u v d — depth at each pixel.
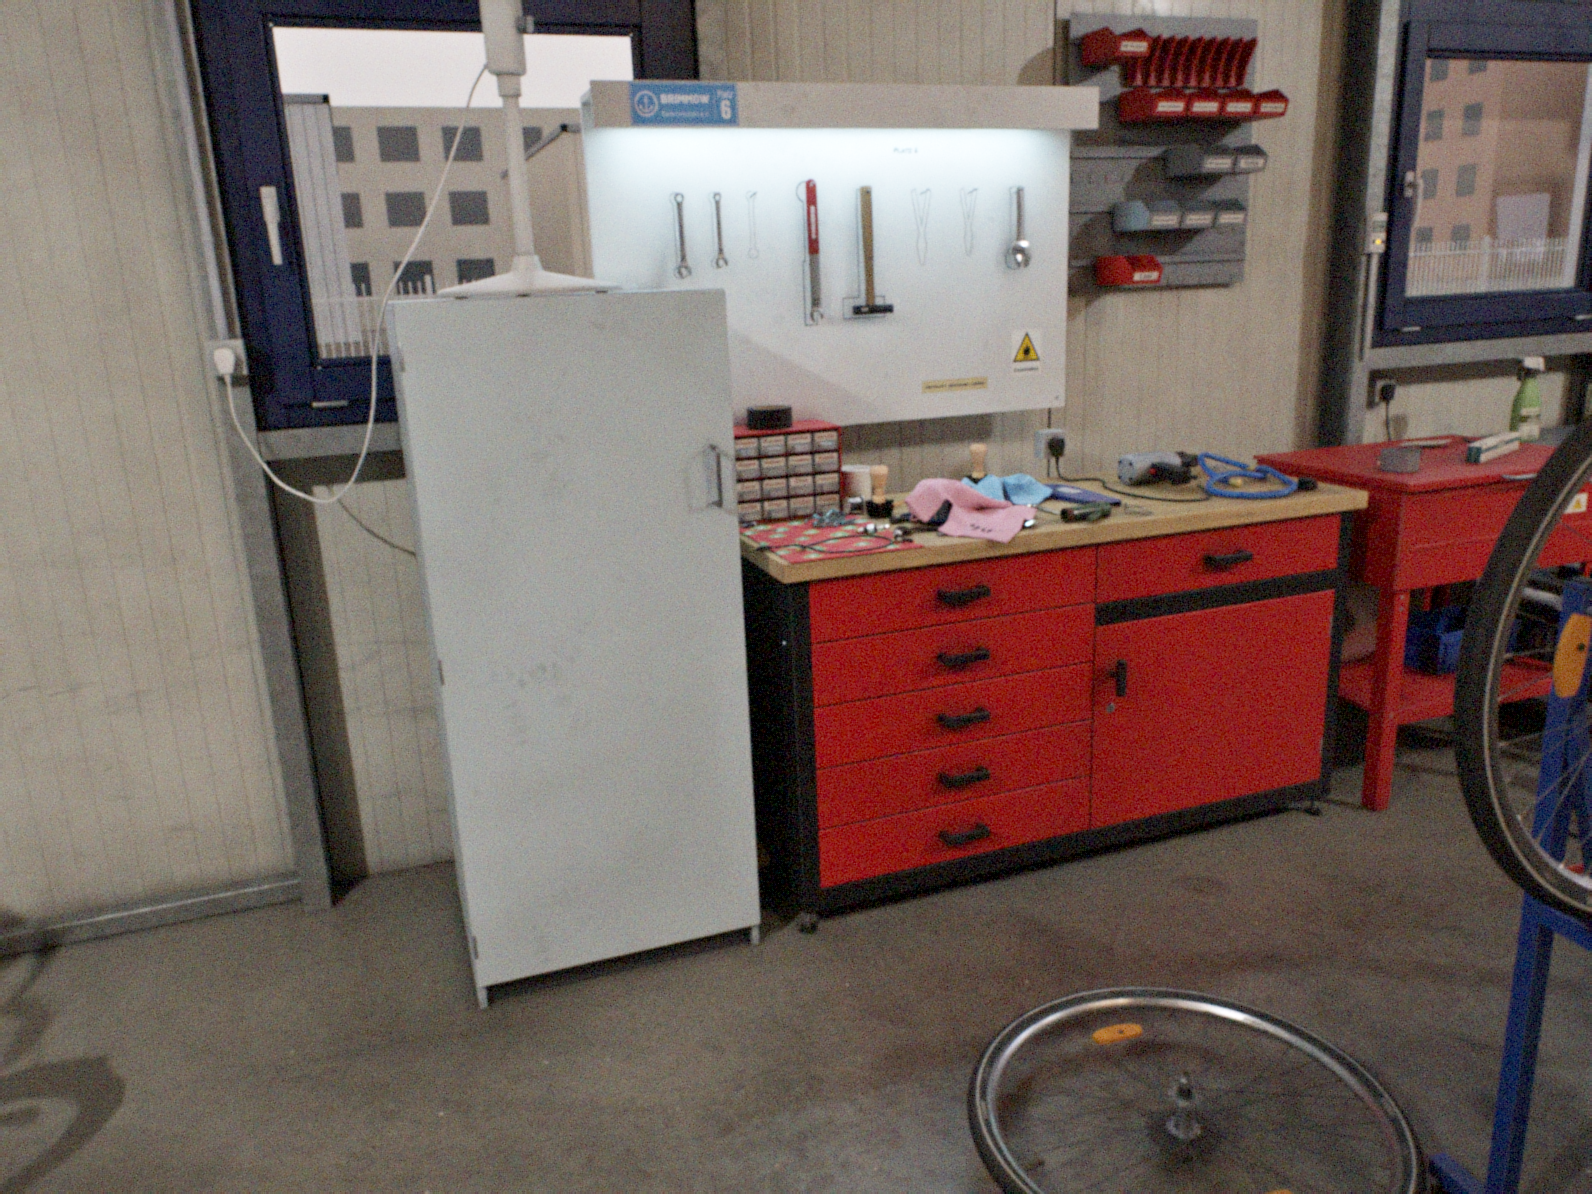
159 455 2.606
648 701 2.353
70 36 2.378
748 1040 2.271
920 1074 2.155
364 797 2.934
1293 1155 1.923
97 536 2.600
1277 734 2.953
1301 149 3.441
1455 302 3.602
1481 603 1.230
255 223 2.450
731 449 2.292
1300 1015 2.277
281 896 2.860
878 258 2.899
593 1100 2.122
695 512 2.297
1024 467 3.367
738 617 2.379
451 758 2.242
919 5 2.957
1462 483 2.895
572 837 2.364
